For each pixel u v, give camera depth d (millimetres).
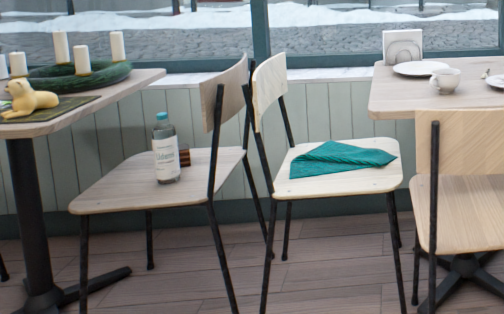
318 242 1796
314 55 2069
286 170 1436
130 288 1554
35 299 1404
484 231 1096
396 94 1302
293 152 1572
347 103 1918
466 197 1256
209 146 1880
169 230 1892
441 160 966
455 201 1236
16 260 1713
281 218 1954
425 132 962
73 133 1813
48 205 1843
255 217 1940
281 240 1816
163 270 1643
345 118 1926
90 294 1528
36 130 1075
